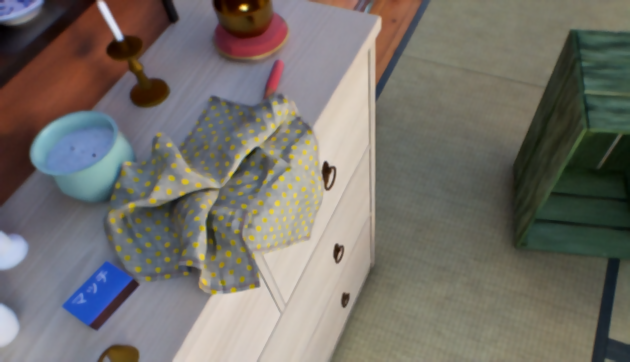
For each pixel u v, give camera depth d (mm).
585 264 1214
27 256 441
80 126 459
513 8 1753
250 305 528
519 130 1452
